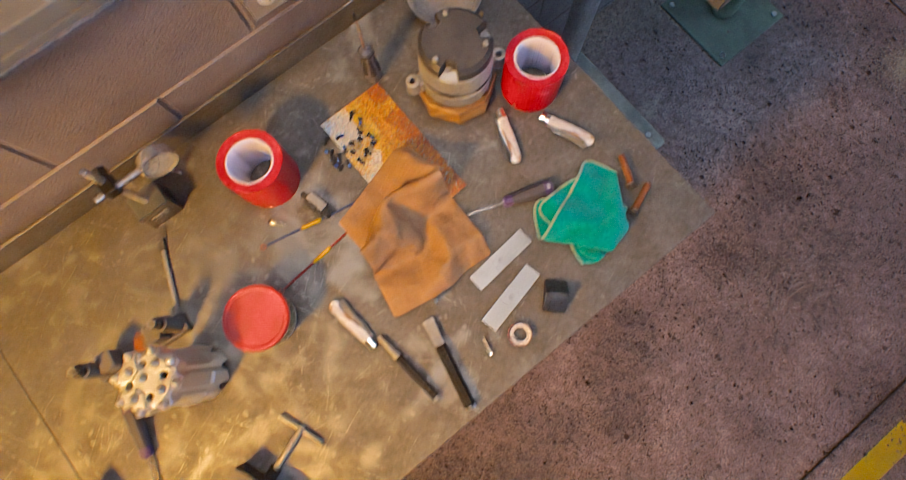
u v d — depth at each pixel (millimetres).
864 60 2009
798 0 2062
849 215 1889
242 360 926
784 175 1921
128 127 903
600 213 950
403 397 912
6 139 766
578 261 957
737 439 1741
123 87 830
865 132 1951
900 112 1965
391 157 958
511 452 1739
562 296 913
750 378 1780
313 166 997
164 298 949
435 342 919
